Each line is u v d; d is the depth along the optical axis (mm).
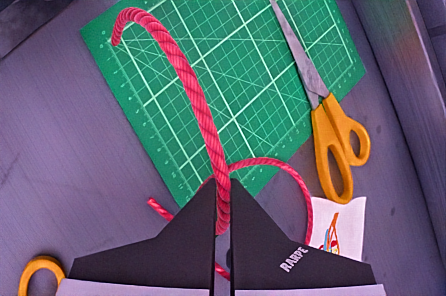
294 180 327
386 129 386
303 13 329
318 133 324
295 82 324
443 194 391
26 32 543
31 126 228
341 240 354
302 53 315
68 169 240
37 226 229
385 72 376
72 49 240
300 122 326
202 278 84
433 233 438
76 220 242
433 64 323
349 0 361
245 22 300
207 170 285
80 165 244
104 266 85
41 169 231
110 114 253
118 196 256
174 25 272
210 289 82
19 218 223
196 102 115
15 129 222
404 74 355
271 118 312
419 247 422
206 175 285
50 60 233
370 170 374
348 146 340
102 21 247
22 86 224
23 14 539
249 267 87
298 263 88
